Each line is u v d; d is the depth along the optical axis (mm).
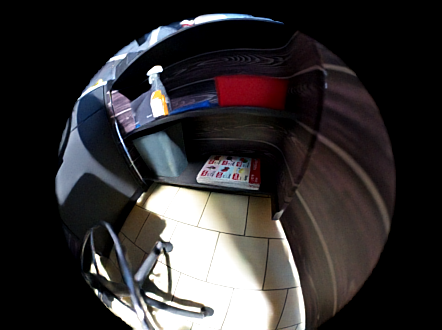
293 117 217
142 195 603
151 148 420
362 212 59
